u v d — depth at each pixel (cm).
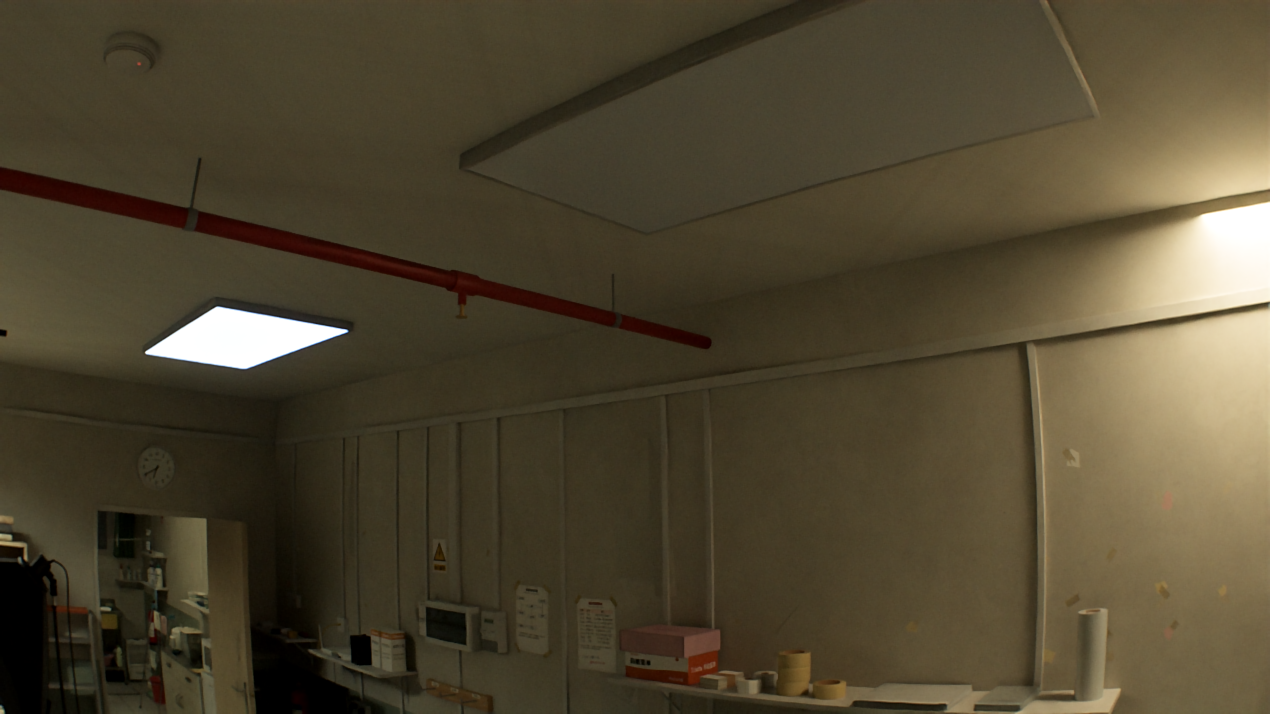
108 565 761.8
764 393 279.6
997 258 227.9
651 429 311.2
